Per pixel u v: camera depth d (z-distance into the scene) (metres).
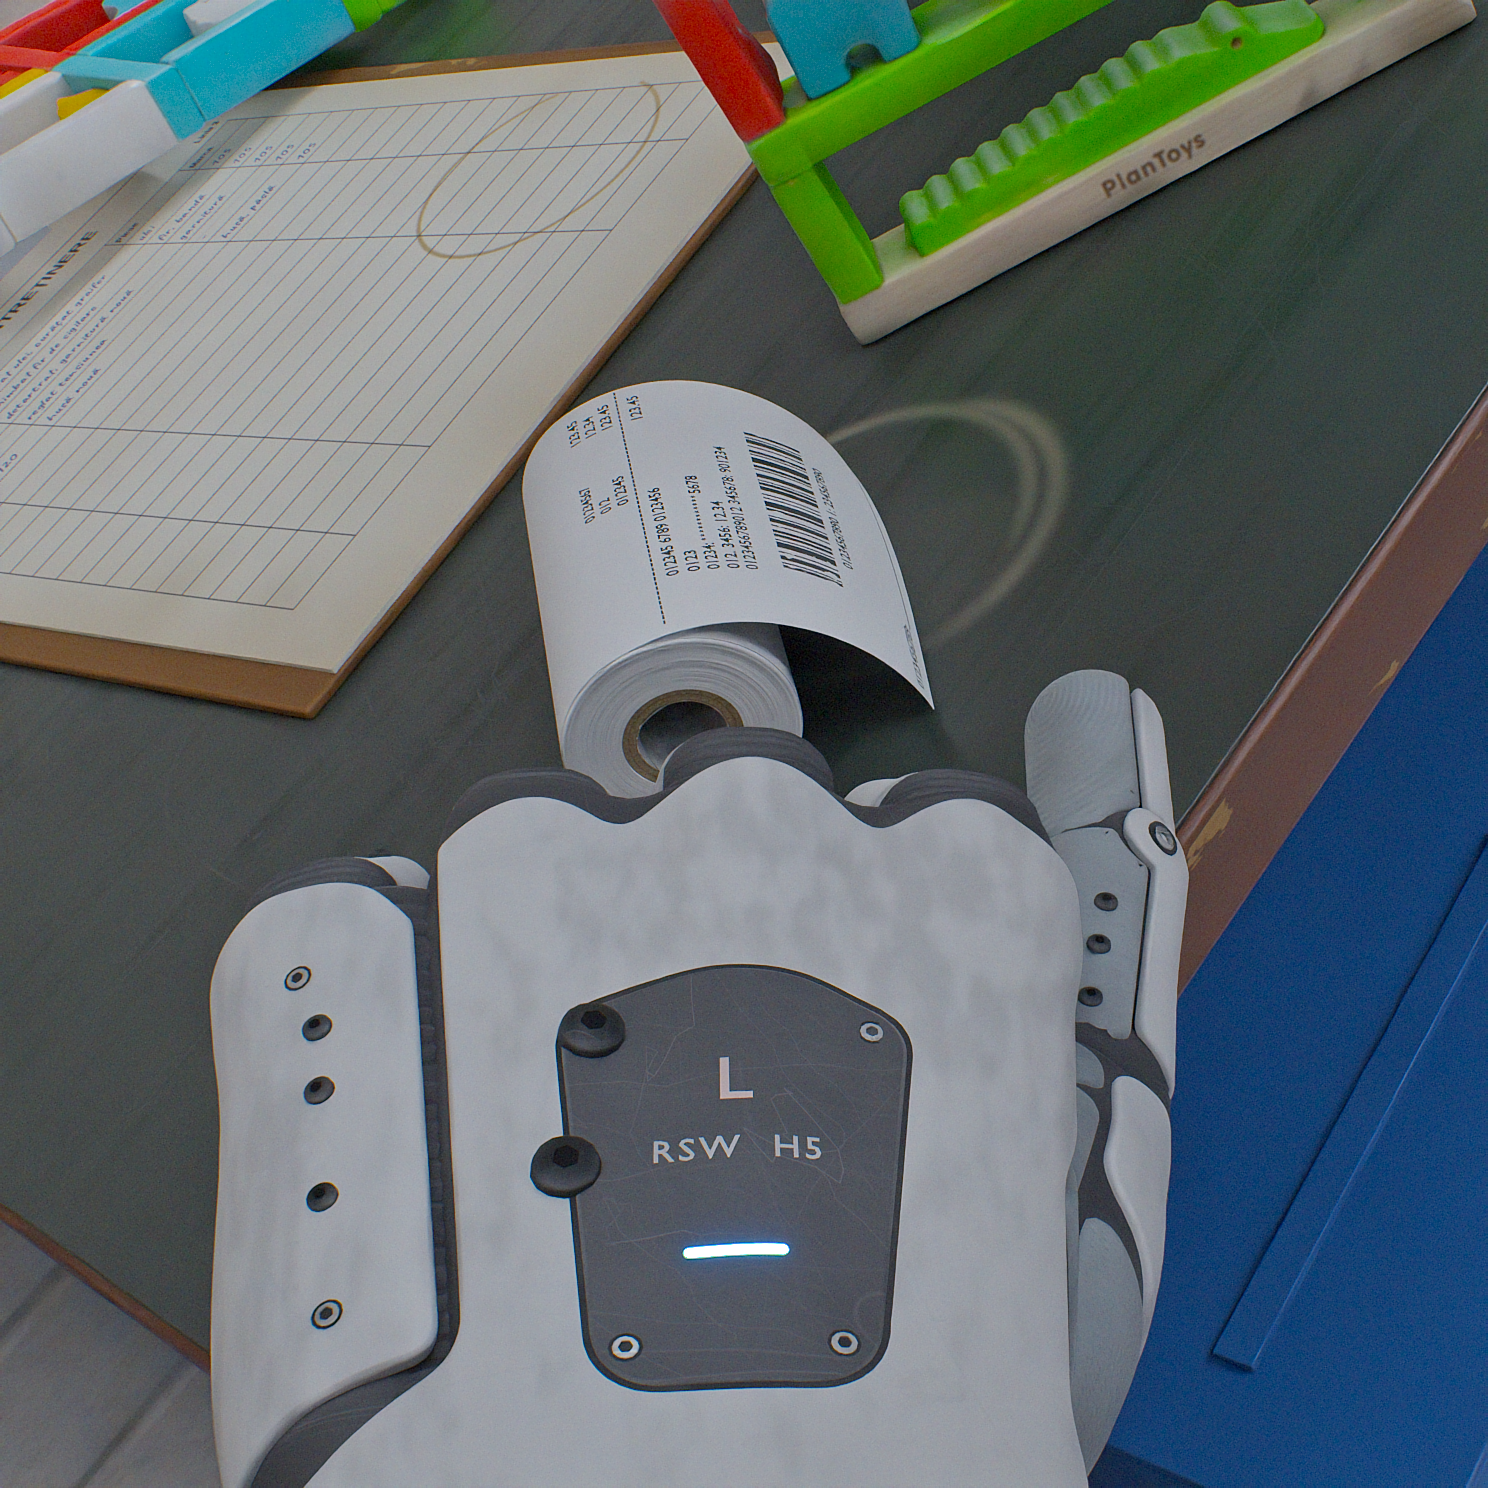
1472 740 0.931
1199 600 0.402
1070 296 0.483
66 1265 0.415
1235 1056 0.875
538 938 0.212
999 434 0.460
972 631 0.423
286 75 0.756
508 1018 0.205
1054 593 0.420
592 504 0.426
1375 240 0.451
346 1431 0.179
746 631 0.399
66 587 0.576
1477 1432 0.737
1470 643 0.967
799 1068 0.203
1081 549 0.425
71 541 0.592
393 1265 0.187
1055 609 0.417
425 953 0.213
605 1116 0.198
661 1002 0.208
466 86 0.683
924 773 0.239
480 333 0.574
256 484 0.570
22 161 0.679
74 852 0.500
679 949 0.213
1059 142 0.487
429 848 0.448
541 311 0.568
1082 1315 0.203
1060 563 0.425
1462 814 0.908
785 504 0.428
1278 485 0.414
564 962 0.210
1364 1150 0.819
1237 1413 0.776
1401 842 0.911
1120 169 0.490
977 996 0.214
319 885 0.215
